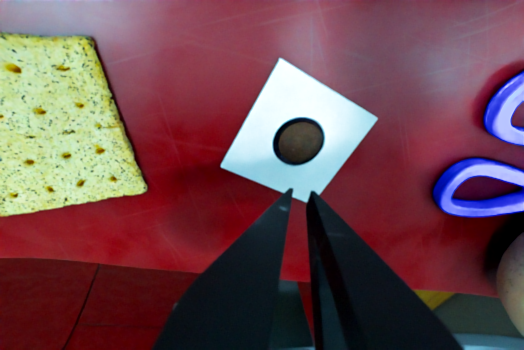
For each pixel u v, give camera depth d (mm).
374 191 153
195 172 132
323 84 118
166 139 121
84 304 1150
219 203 143
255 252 74
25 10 93
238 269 68
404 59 118
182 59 106
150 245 150
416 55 118
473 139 145
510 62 126
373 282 70
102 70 104
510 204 162
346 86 121
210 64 109
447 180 149
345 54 114
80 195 124
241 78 113
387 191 154
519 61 126
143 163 126
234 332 54
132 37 100
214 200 141
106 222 139
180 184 134
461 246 190
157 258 156
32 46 94
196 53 106
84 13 94
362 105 126
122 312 1159
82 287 1192
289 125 125
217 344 51
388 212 163
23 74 98
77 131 110
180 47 104
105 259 151
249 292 63
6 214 125
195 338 51
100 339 1053
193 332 52
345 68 117
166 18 98
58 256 145
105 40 99
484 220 179
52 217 133
